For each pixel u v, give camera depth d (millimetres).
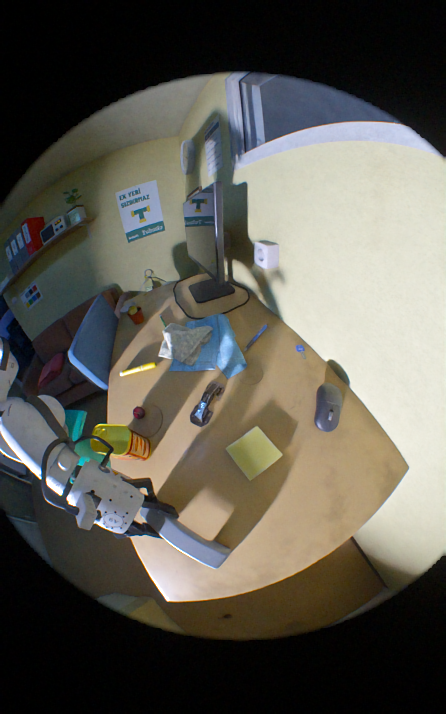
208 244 415
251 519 190
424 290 124
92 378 354
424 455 151
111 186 542
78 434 274
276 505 204
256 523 184
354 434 271
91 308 434
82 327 356
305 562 115
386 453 225
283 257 390
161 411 335
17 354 2041
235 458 259
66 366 886
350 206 162
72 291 927
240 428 307
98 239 804
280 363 408
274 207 314
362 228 170
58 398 852
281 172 221
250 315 550
